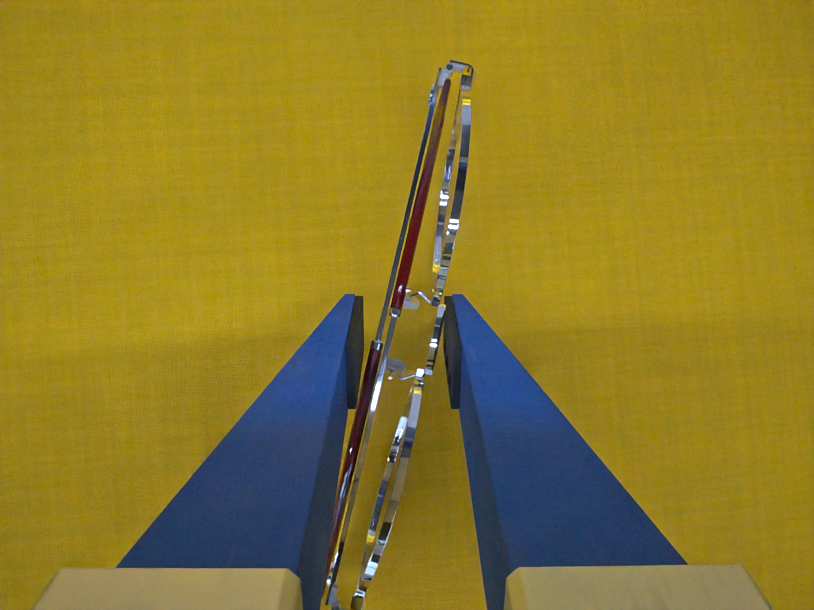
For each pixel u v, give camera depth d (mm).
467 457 130
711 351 206
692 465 204
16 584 183
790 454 207
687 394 205
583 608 68
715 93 211
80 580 71
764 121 212
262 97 197
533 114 205
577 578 72
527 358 201
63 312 189
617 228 205
